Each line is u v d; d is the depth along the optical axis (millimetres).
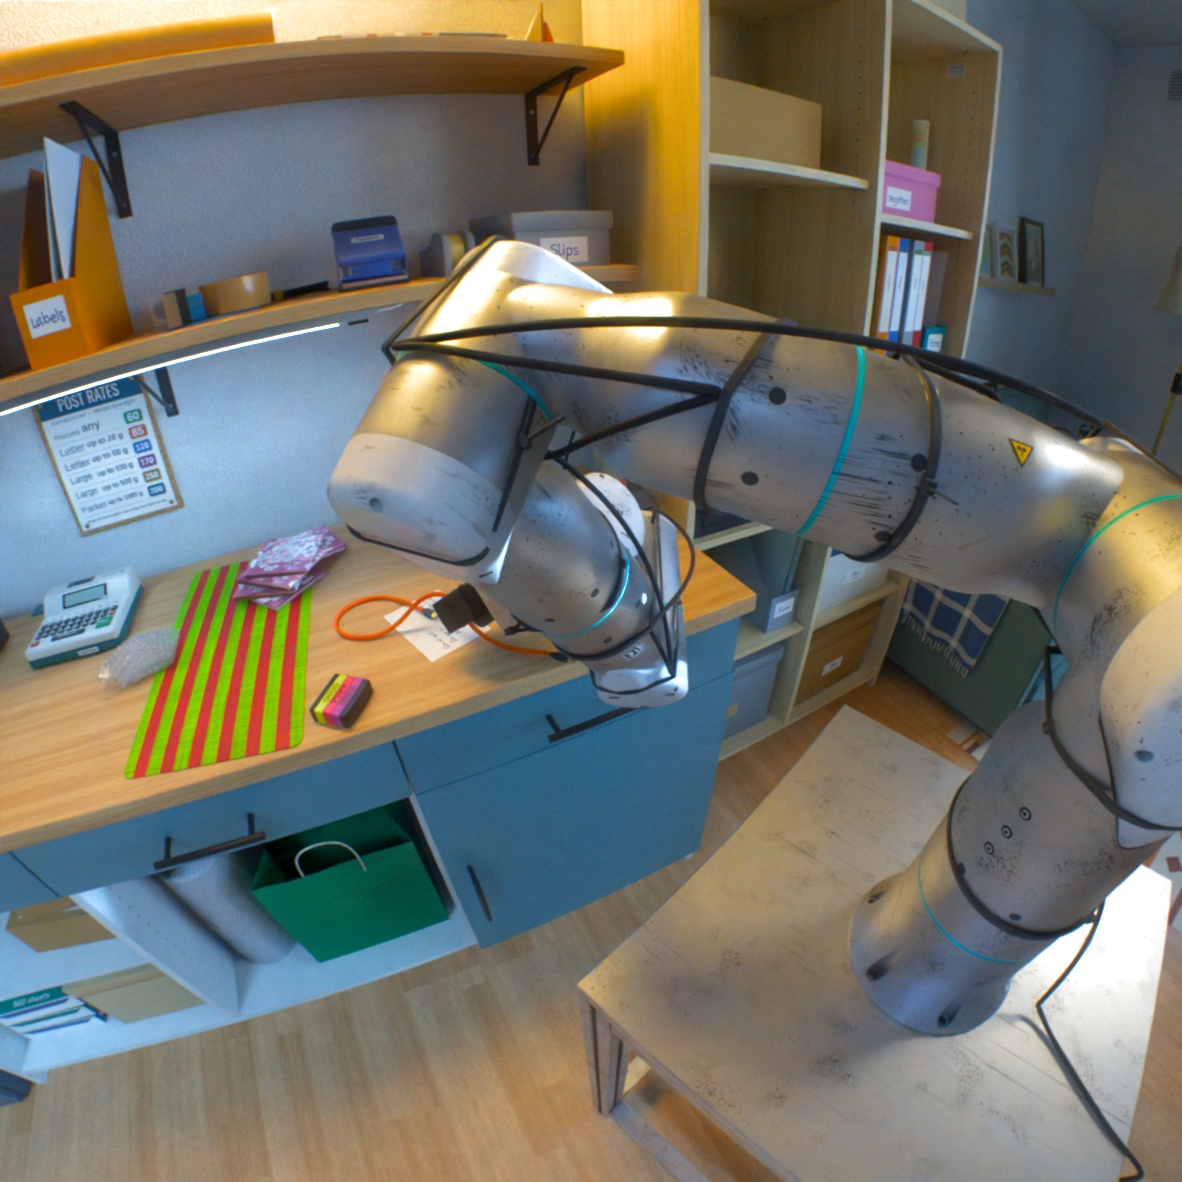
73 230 571
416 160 893
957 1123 276
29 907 672
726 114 779
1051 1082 282
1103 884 226
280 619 869
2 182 578
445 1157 784
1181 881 1053
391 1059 948
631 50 772
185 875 834
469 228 967
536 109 926
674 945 435
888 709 1775
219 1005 870
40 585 898
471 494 263
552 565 373
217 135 717
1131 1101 252
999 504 224
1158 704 161
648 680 563
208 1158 716
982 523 229
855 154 912
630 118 845
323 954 1043
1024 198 1666
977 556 238
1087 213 1919
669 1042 363
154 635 835
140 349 613
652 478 279
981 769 303
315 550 965
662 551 641
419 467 253
